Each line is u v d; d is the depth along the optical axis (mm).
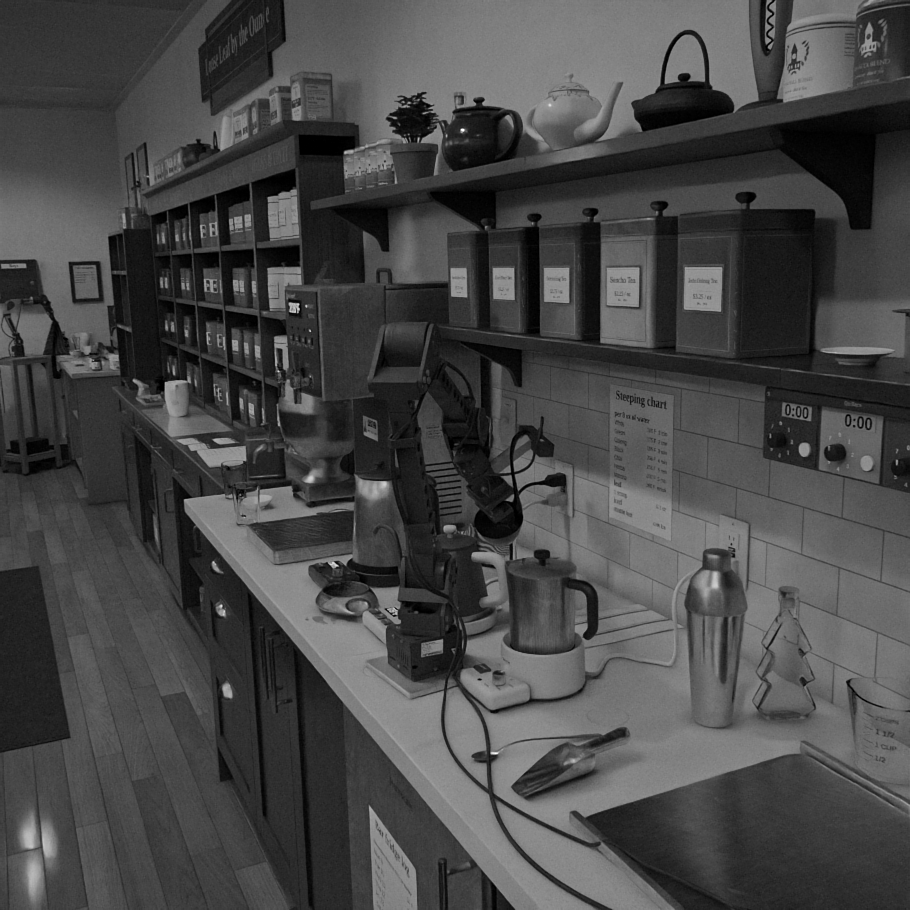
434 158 2403
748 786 1247
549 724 1438
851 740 1370
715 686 1395
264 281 3585
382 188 2365
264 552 2295
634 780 1279
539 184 2070
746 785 1249
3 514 6460
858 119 1155
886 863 1073
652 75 1729
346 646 1747
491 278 1956
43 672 3902
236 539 2443
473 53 2322
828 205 1402
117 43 5588
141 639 4238
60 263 7999
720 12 1559
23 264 7805
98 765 3175
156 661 3998
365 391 2247
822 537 1464
